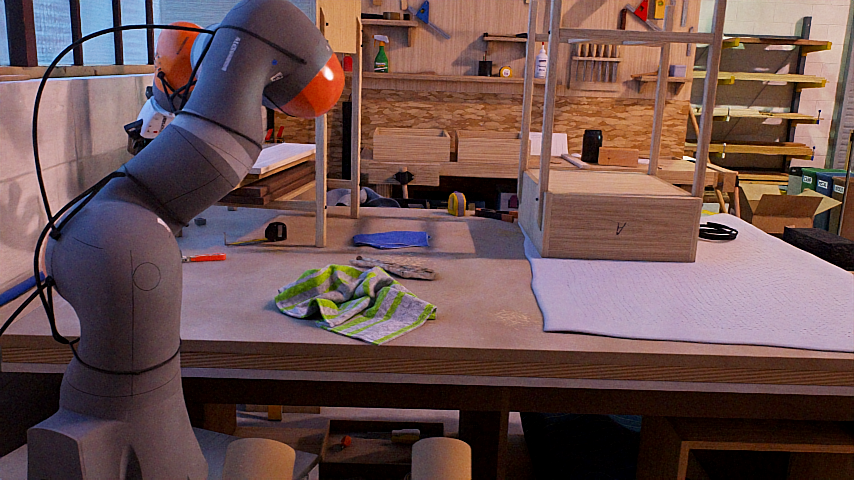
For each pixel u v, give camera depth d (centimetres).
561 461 203.3
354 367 138.7
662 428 170.1
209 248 200.9
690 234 201.9
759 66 913.2
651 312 160.6
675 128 456.2
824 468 172.2
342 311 150.9
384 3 437.3
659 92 235.8
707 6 896.3
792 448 158.8
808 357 139.2
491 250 210.1
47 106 182.7
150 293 101.9
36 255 101.1
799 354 140.4
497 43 443.3
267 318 149.0
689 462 257.9
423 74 435.6
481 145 391.2
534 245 214.8
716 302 169.3
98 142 212.9
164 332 105.9
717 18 192.3
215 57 113.1
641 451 184.6
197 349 137.1
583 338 144.5
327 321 144.6
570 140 457.0
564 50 444.8
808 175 696.9
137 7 265.3
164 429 110.5
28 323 141.5
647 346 141.6
